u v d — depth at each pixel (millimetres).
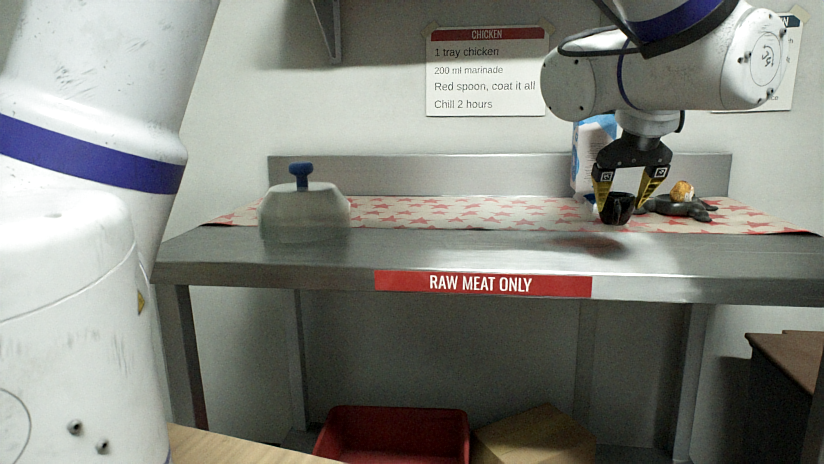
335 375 1460
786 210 1169
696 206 955
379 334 1406
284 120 1292
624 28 506
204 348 1504
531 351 1351
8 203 281
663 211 985
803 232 853
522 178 1214
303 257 776
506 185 1224
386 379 1439
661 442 1362
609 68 614
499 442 1141
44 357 239
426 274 715
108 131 374
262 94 1283
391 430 1251
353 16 1203
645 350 1304
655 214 1001
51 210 259
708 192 1160
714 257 733
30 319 232
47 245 235
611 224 916
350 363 1443
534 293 699
